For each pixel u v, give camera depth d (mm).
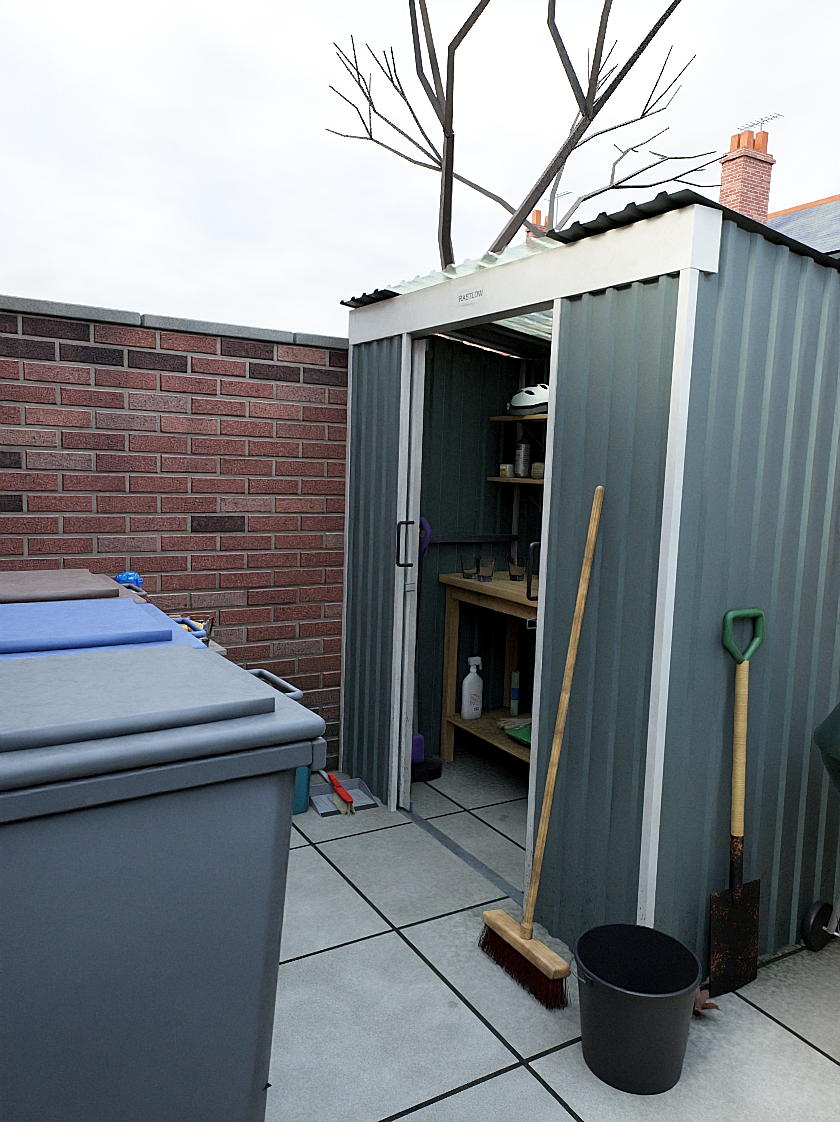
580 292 2286
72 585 2070
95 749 1013
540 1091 1882
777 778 2389
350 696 3633
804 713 2418
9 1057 1022
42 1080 1049
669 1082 1899
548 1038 2052
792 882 2479
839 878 2582
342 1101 1833
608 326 2206
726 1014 2171
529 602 3247
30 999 1024
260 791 1143
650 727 2114
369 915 2558
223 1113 1195
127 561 3172
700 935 2284
